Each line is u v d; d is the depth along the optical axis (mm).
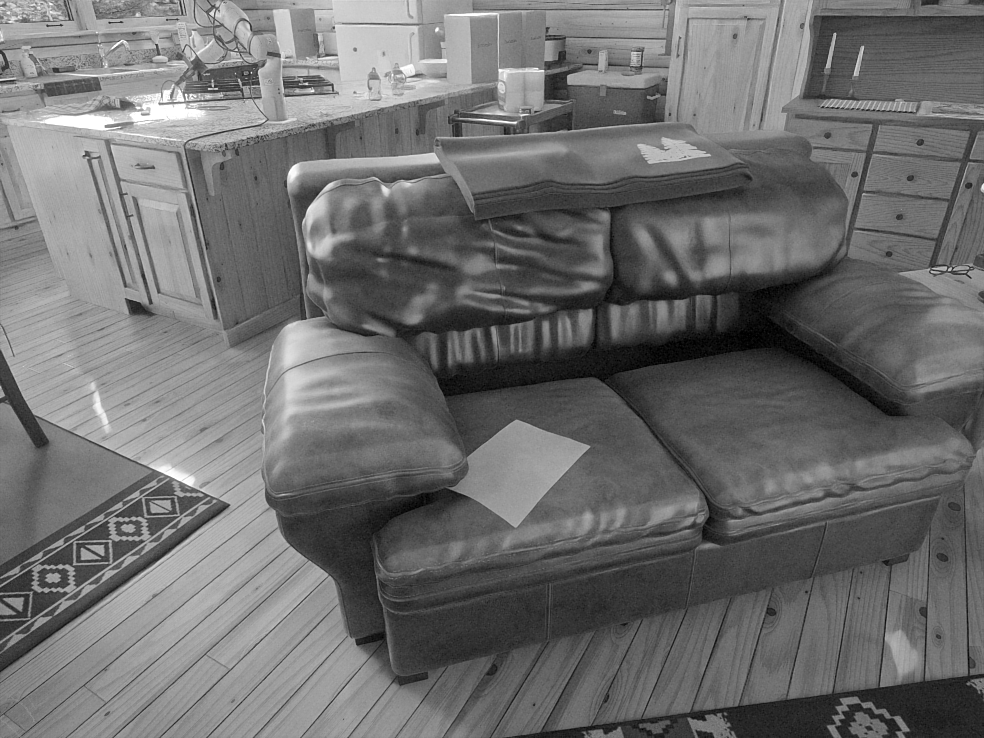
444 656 1542
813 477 1559
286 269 3324
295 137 3180
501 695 1574
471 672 1628
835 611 1772
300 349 1597
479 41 4014
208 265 2938
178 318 3390
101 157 2981
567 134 1993
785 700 1546
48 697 1585
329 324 1713
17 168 4417
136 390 2804
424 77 4397
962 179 3247
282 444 1324
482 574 1415
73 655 1685
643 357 2289
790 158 2025
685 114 4329
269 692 1589
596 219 1772
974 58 3344
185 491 2221
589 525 1439
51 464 2359
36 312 3505
